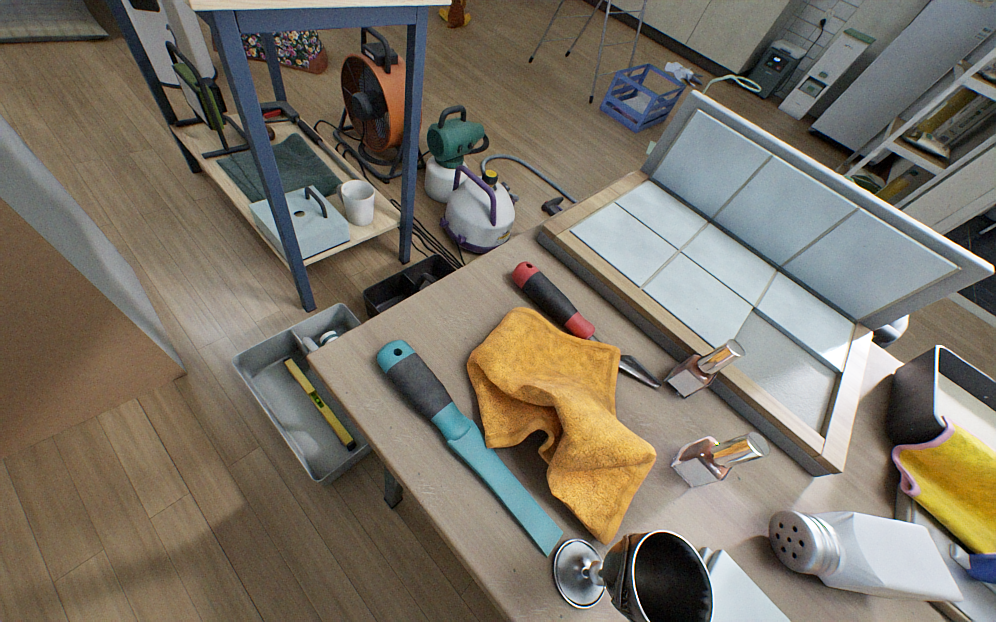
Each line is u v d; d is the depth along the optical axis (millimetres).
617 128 2347
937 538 300
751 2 3122
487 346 290
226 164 1102
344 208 1122
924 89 2631
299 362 995
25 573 661
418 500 241
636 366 341
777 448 331
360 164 1410
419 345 305
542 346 319
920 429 343
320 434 905
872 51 3138
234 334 1000
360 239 1071
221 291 1063
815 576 273
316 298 1124
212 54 1747
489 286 361
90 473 762
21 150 688
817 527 255
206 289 1056
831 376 377
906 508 315
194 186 1262
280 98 1324
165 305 1001
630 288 371
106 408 823
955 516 303
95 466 770
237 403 903
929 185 1958
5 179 526
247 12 519
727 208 465
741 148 424
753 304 405
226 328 1004
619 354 329
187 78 1012
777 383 353
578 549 241
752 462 317
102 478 762
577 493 252
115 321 692
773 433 329
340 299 1142
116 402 830
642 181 505
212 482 801
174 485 783
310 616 717
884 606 272
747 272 437
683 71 3252
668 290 384
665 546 183
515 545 238
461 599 787
